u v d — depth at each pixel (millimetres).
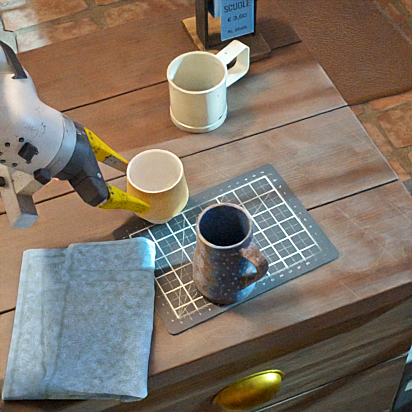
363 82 2580
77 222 1154
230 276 1024
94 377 993
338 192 1171
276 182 1181
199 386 1105
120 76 1320
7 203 1014
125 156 1222
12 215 1002
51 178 1012
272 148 1222
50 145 933
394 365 1294
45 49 1362
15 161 925
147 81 1312
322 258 1103
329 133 1236
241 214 1022
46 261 1102
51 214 1164
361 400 1352
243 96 1286
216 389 1130
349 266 1098
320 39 2705
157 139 1240
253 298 1074
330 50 2673
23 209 998
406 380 1629
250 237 994
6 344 1046
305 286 1082
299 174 1192
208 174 1197
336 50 2672
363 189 1173
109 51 1355
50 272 1092
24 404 998
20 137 901
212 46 1336
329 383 1257
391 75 2594
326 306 1064
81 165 985
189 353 1031
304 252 1110
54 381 985
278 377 1155
